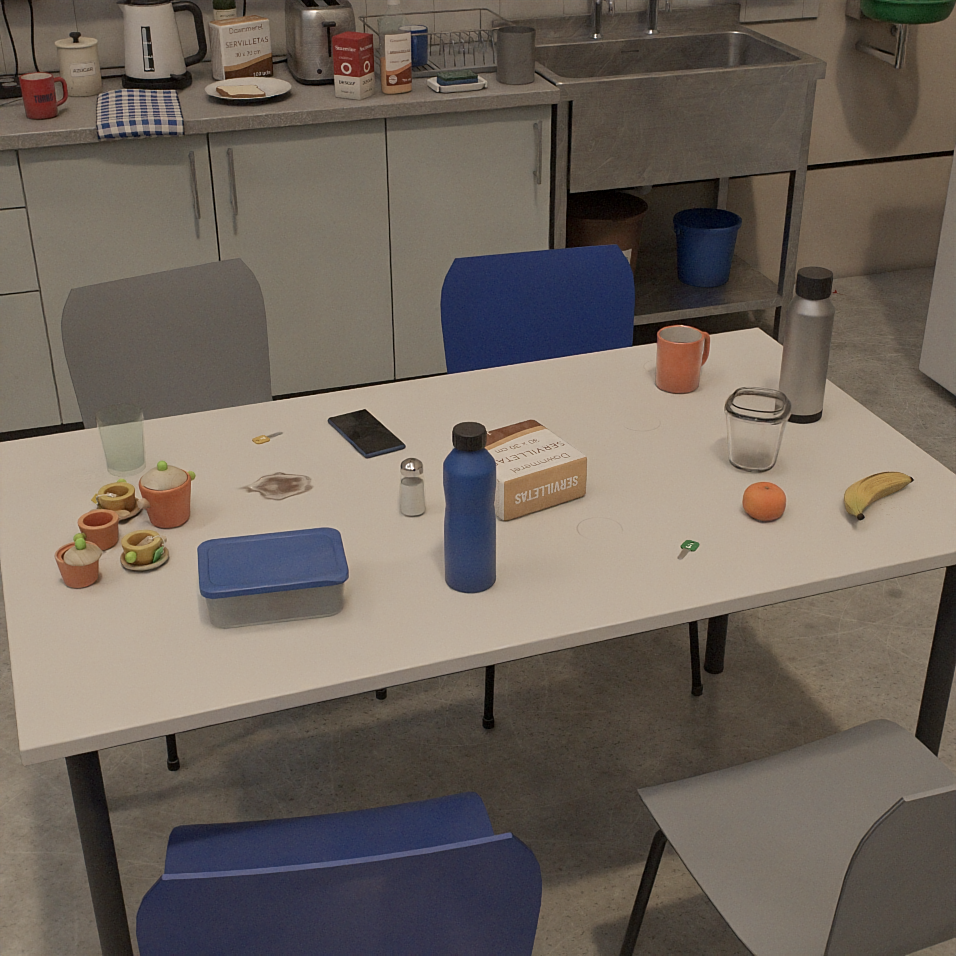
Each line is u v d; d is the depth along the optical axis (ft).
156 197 11.420
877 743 6.725
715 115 12.714
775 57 13.389
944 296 13.035
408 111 11.619
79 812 5.687
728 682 9.550
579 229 13.404
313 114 11.392
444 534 6.114
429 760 8.862
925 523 6.666
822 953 5.623
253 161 11.523
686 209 14.297
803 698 9.394
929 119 15.538
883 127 15.409
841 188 15.609
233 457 7.274
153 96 11.649
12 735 9.093
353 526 6.664
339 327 12.442
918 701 9.361
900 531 6.603
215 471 7.143
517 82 12.047
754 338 8.593
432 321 12.690
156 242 11.593
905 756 6.639
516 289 9.419
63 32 12.409
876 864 4.906
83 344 8.920
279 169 11.619
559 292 9.494
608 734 9.077
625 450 7.324
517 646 5.836
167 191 11.425
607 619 5.984
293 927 4.647
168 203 11.473
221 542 6.126
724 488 6.968
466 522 5.988
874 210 15.875
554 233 12.837
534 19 13.584
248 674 5.657
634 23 13.908
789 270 13.791
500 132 12.050
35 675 5.657
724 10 14.130
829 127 15.206
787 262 13.740
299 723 9.187
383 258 12.264
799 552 6.445
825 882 5.990
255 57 12.188
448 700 9.391
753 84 12.663
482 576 6.128
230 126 11.236
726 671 9.658
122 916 6.012
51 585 6.231
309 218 11.893
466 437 5.832
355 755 8.907
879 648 9.883
